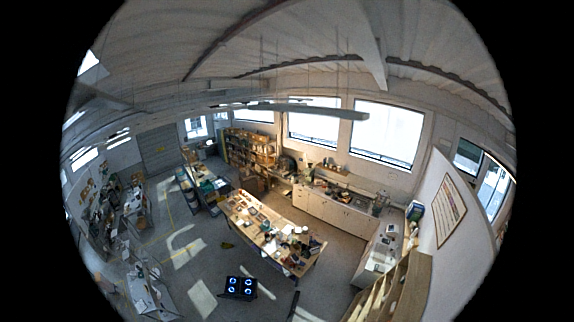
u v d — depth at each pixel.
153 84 1.620
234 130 5.335
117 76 0.508
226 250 2.686
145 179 4.957
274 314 1.441
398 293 0.667
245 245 2.891
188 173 4.056
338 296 1.715
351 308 1.335
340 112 0.852
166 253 2.117
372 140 2.735
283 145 4.455
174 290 1.348
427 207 1.399
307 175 3.644
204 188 3.121
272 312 1.479
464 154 1.802
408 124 2.084
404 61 1.026
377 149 2.716
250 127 5.299
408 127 2.103
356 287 1.818
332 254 2.668
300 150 4.076
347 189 3.317
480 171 0.881
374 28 0.558
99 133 2.050
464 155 1.806
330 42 1.152
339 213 3.127
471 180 1.096
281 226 2.453
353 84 2.511
